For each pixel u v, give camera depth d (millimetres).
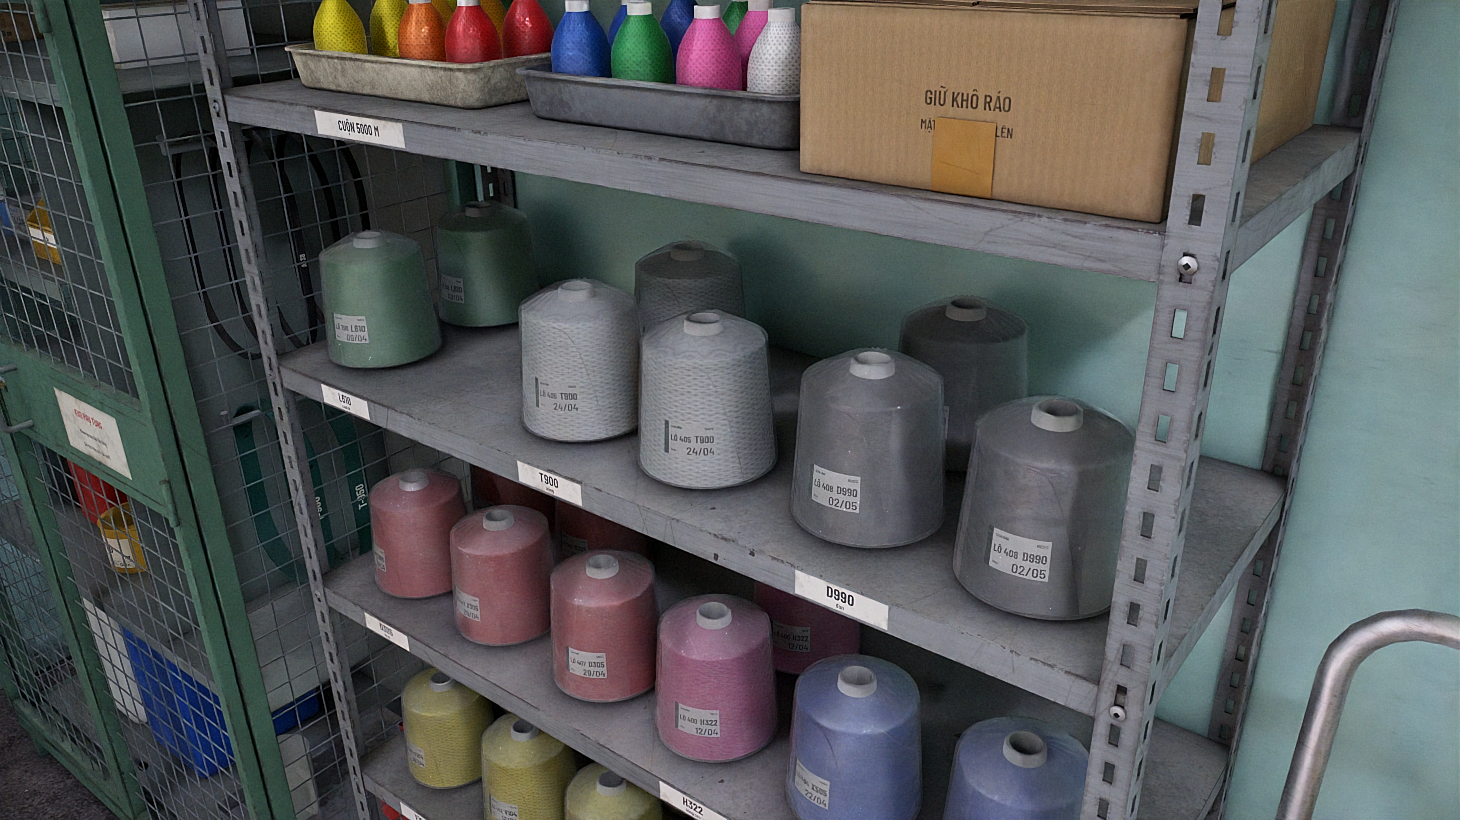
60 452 1791
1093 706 882
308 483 1649
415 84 1251
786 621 1424
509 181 1775
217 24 1382
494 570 1477
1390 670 1179
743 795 1266
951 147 809
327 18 1350
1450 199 1001
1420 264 1033
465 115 1187
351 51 1367
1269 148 918
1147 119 719
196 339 1901
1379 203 1037
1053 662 896
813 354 1518
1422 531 1112
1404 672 1170
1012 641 923
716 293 1364
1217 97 770
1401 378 1076
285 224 1978
